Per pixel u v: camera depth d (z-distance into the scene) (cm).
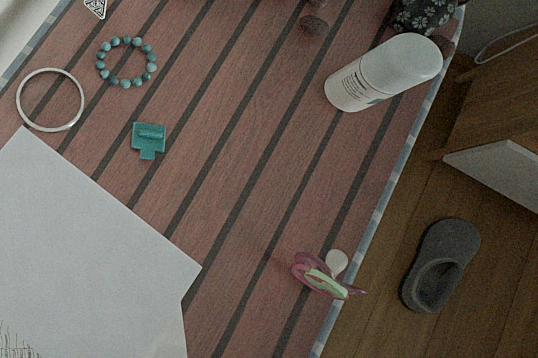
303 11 51.8
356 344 118.5
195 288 42.4
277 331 41.2
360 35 50.8
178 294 42.1
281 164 46.1
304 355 40.5
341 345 118.4
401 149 46.5
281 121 47.6
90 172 46.0
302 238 43.8
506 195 118.0
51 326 41.3
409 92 48.5
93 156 46.6
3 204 45.0
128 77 49.4
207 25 51.4
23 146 46.9
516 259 124.9
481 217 128.7
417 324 119.9
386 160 46.2
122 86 48.4
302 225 44.2
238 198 45.1
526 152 104.8
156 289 42.3
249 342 40.9
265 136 47.1
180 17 51.7
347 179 45.6
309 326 41.3
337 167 46.0
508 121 108.5
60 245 43.7
